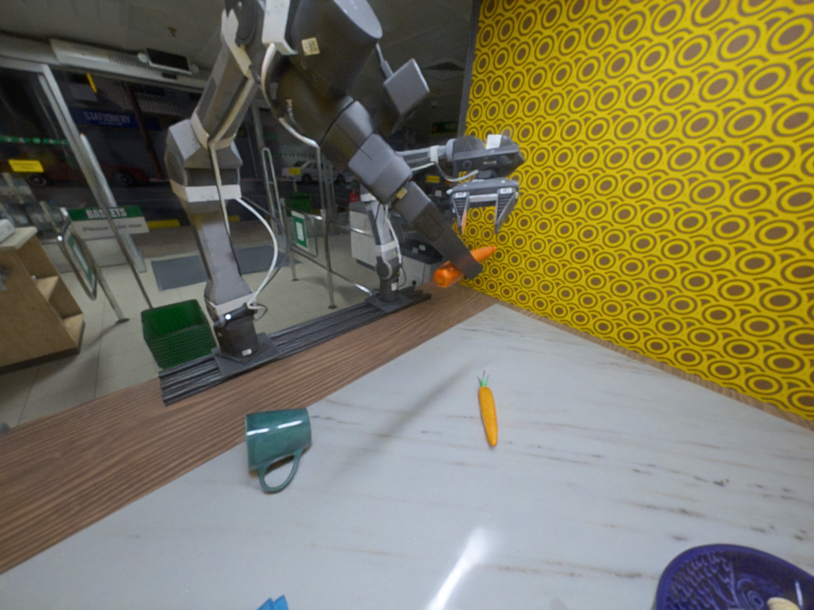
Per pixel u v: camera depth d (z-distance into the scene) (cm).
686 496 41.9
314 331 75.6
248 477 41.7
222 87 29.8
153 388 56.9
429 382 61.9
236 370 59.1
